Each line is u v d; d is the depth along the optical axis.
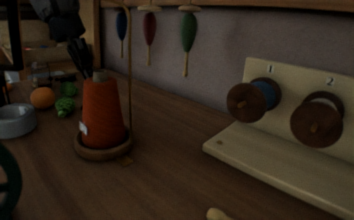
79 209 0.273
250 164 0.370
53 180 0.322
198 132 0.515
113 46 1.054
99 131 0.384
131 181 0.341
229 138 0.457
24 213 0.251
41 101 0.552
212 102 0.691
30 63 0.905
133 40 0.927
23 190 0.290
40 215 0.253
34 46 1.188
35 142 0.419
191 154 0.426
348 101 0.355
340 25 0.409
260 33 0.540
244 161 0.378
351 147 0.360
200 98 0.724
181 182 0.346
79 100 0.662
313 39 0.454
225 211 0.289
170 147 0.447
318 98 0.362
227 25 0.602
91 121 0.381
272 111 0.466
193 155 0.423
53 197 0.287
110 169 0.365
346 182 0.314
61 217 0.256
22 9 1.754
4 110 0.470
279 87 0.429
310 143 0.307
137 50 0.920
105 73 0.390
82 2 1.161
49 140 0.433
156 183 0.341
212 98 0.688
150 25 0.683
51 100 0.576
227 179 0.357
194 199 0.310
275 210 0.288
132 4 0.828
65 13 0.425
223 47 0.626
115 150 0.388
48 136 0.447
